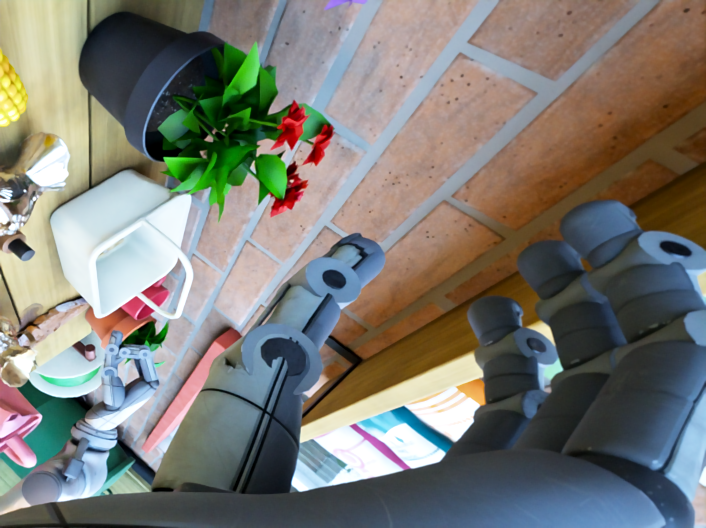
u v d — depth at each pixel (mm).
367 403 436
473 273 460
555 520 62
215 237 708
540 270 142
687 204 250
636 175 323
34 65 374
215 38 359
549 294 140
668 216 255
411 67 372
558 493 64
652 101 293
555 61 311
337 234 543
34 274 640
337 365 719
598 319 125
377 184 462
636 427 80
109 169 563
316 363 120
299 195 397
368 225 503
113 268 727
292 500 68
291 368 116
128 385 688
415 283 512
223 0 441
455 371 333
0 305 644
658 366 90
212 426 107
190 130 378
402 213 466
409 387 379
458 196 416
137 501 61
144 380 654
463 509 63
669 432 78
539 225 389
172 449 110
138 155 581
